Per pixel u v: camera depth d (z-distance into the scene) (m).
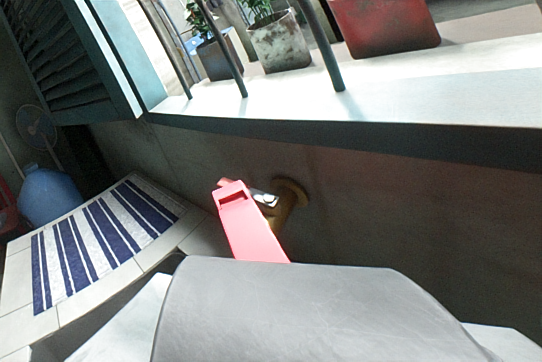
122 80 0.431
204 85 0.459
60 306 0.248
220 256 0.220
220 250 0.230
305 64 0.253
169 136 0.383
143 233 0.358
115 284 0.261
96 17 0.472
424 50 0.091
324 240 0.115
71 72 0.563
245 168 0.214
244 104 0.223
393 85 0.080
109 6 0.473
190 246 0.270
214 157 0.272
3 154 1.658
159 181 0.516
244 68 0.435
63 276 0.318
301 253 0.141
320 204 0.119
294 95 0.165
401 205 0.060
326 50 0.124
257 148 0.190
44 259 0.389
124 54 0.450
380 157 0.073
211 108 0.273
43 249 0.429
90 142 1.221
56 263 0.364
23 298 0.286
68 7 0.476
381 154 0.073
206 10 0.254
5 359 0.168
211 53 0.444
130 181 0.596
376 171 0.076
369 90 0.095
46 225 0.544
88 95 0.540
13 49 1.924
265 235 0.059
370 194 0.079
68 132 1.225
